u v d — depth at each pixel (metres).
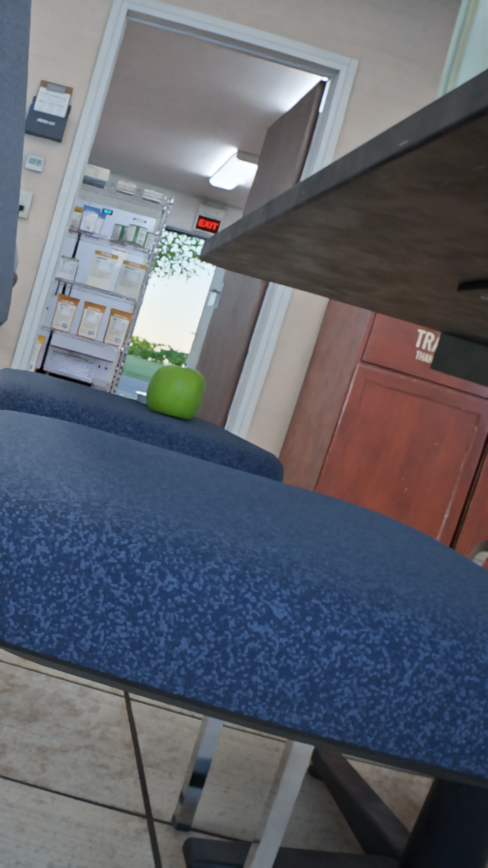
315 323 3.650
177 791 1.051
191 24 3.535
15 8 0.516
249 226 0.986
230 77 5.359
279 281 1.335
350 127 3.547
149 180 9.242
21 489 0.351
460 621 0.330
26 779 0.985
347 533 0.459
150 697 0.359
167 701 0.352
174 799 1.028
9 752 1.038
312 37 3.516
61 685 1.281
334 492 3.156
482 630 0.327
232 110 6.024
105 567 0.324
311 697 0.317
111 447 0.552
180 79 5.683
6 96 0.512
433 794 0.832
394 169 0.575
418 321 1.318
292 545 0.377
